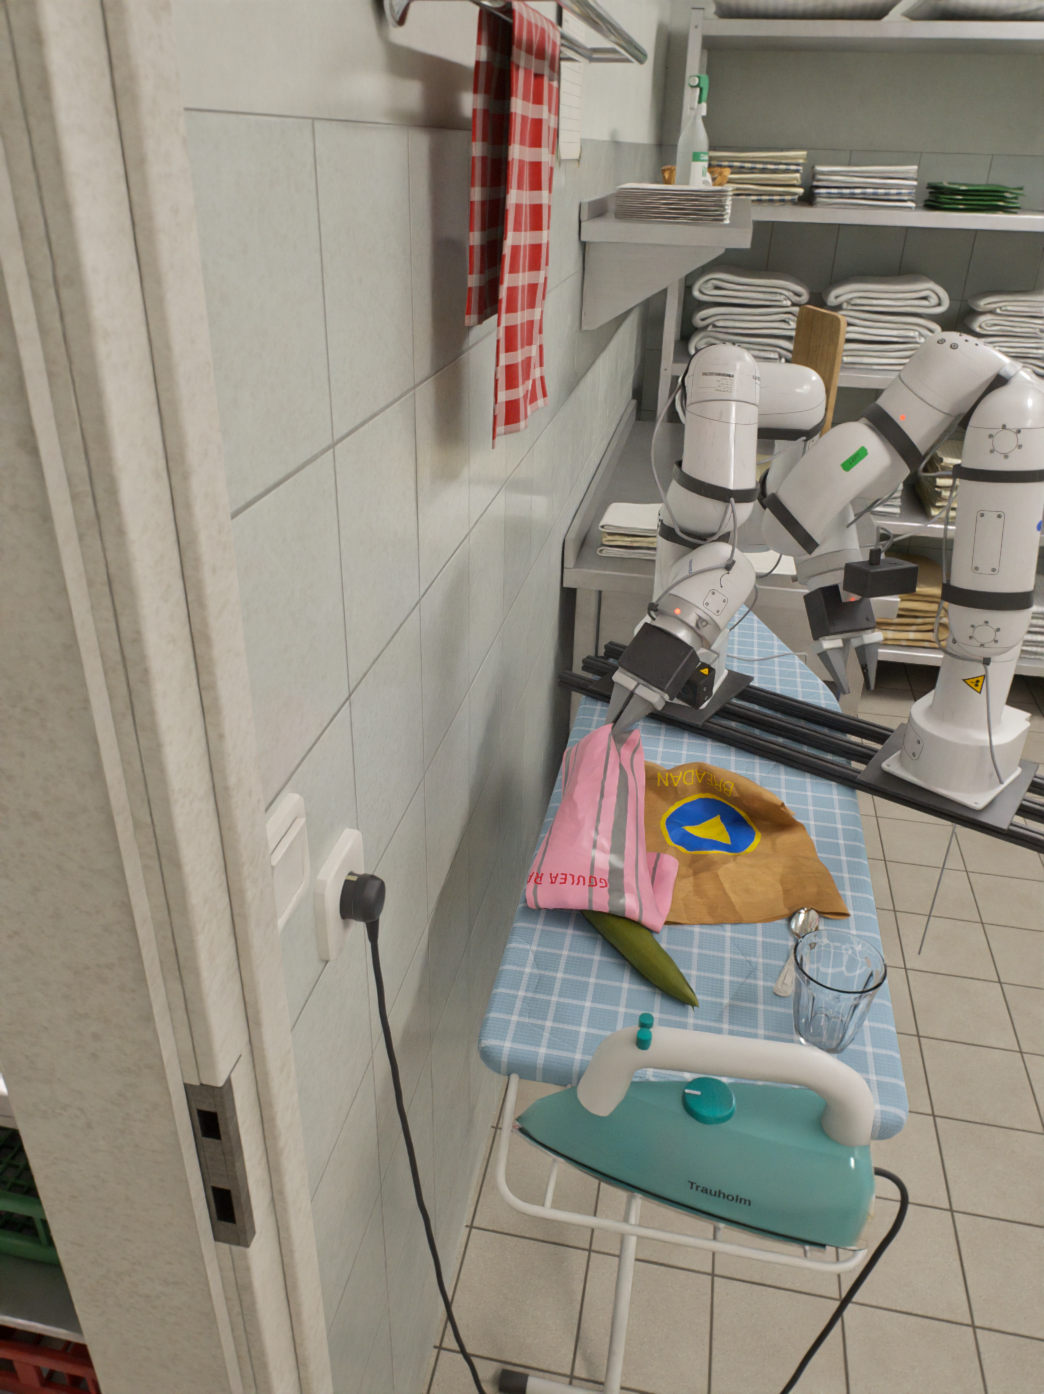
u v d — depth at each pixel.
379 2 0.724
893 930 2.377
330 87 0.658
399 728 0.962
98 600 0.465
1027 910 2.451
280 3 0.576
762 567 1.972
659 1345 1.539
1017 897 2.494
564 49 1.048
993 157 2.958
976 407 1.062
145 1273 0.704
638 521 2.001
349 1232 0.989
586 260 1.781
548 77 0.942
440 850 1.194
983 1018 2.140
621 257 1.780
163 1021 0.580
